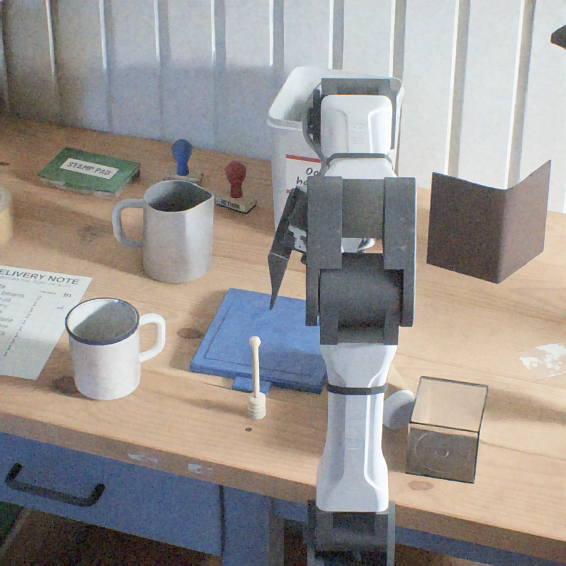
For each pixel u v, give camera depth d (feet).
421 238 6.570
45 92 7.303
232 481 5.434
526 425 5.560
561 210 6.750
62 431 5.576
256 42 6.764
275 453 5.436
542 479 5.322
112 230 6.603
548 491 5.272
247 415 5.606
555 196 6.719
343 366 4.188
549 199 6.738
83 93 7.233
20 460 5.883
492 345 5.949
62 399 5.674
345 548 4.586
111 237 6.559
